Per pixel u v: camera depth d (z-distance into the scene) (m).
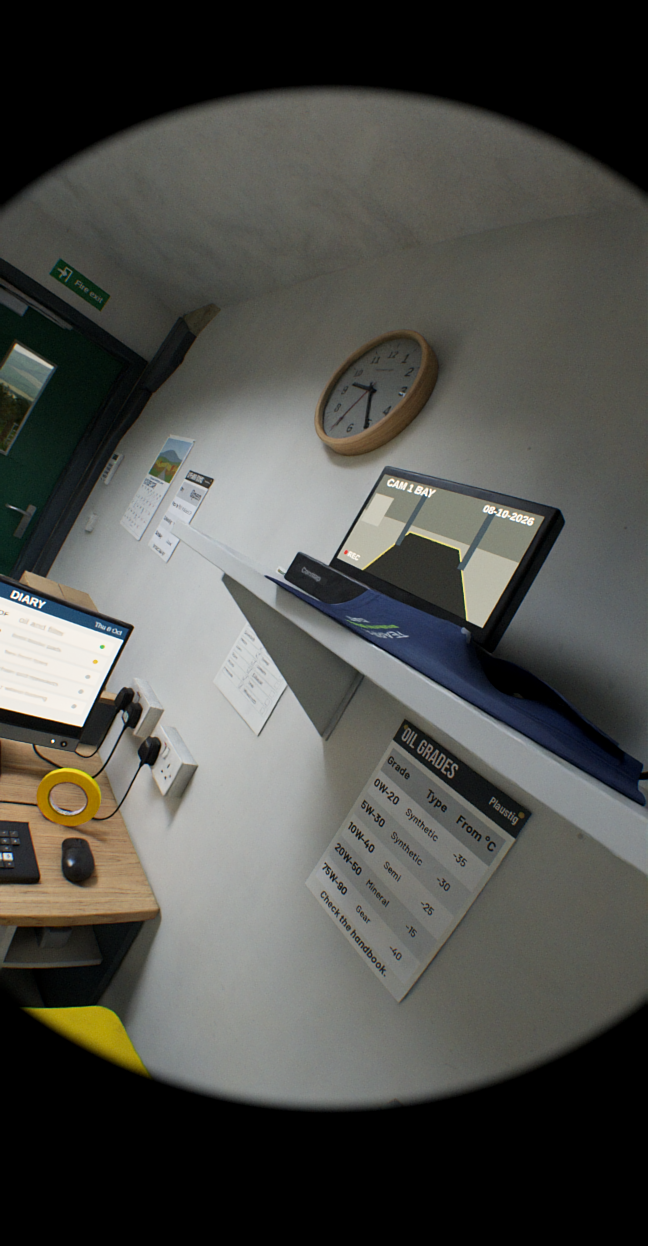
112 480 2.124
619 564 0.530
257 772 0.800
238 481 1.251
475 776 0.550
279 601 0.365
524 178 0.763
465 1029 0.440
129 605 1.436
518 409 0.713
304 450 1.086
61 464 2.370
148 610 1.329
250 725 0.851
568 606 0.555
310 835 0.679
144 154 1.167
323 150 0.929
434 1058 0.443
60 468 2.374
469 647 0.395
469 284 0.912
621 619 0.508
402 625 0.407
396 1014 0.495
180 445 1.656
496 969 0.451
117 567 1.635
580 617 0.540
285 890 0.669
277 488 1.103
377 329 1.077
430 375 0.848
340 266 1.342
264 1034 0.590
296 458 1.096
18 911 0.637
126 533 1.704
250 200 1.223
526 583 0.448
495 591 0.450
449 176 0.850
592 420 0.619
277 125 0.896
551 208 0.799
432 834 0.557
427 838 0.559
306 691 0.666
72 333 2.164
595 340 0.659
